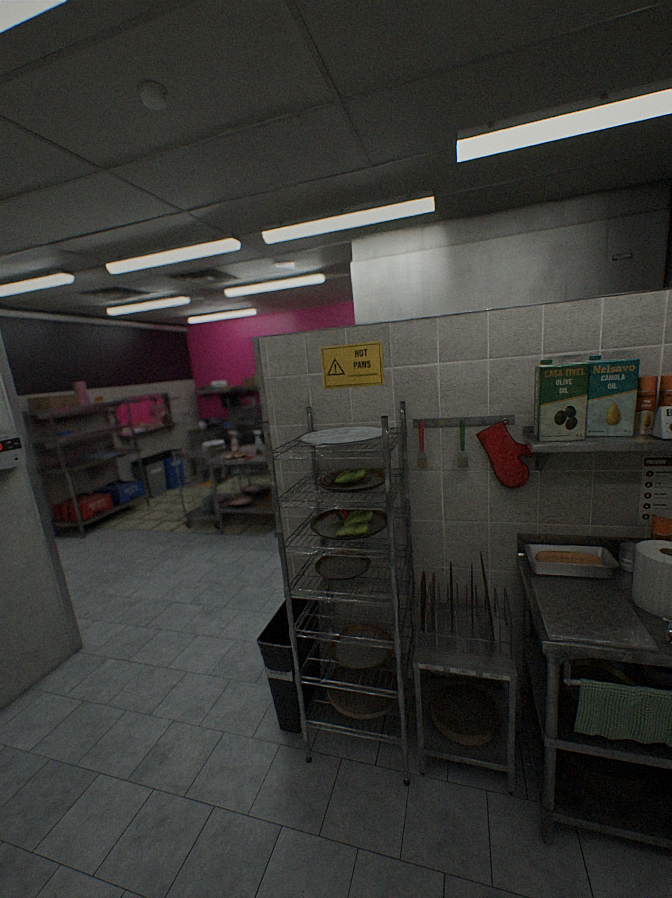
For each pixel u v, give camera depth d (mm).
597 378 1481
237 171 2047
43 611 2591
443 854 1485
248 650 2672
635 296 1496
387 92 1546
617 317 1527
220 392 7321
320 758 1891
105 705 2319
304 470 2072
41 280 3505
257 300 5741
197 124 1639
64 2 1073
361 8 1171
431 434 1838
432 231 3100
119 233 2742
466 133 1848
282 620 2186
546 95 1651
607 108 1684
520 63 1453
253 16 1166
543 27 1299
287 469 2099
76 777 1903
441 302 3183
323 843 1552
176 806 1734
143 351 6575
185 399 7550
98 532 5083
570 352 1600
